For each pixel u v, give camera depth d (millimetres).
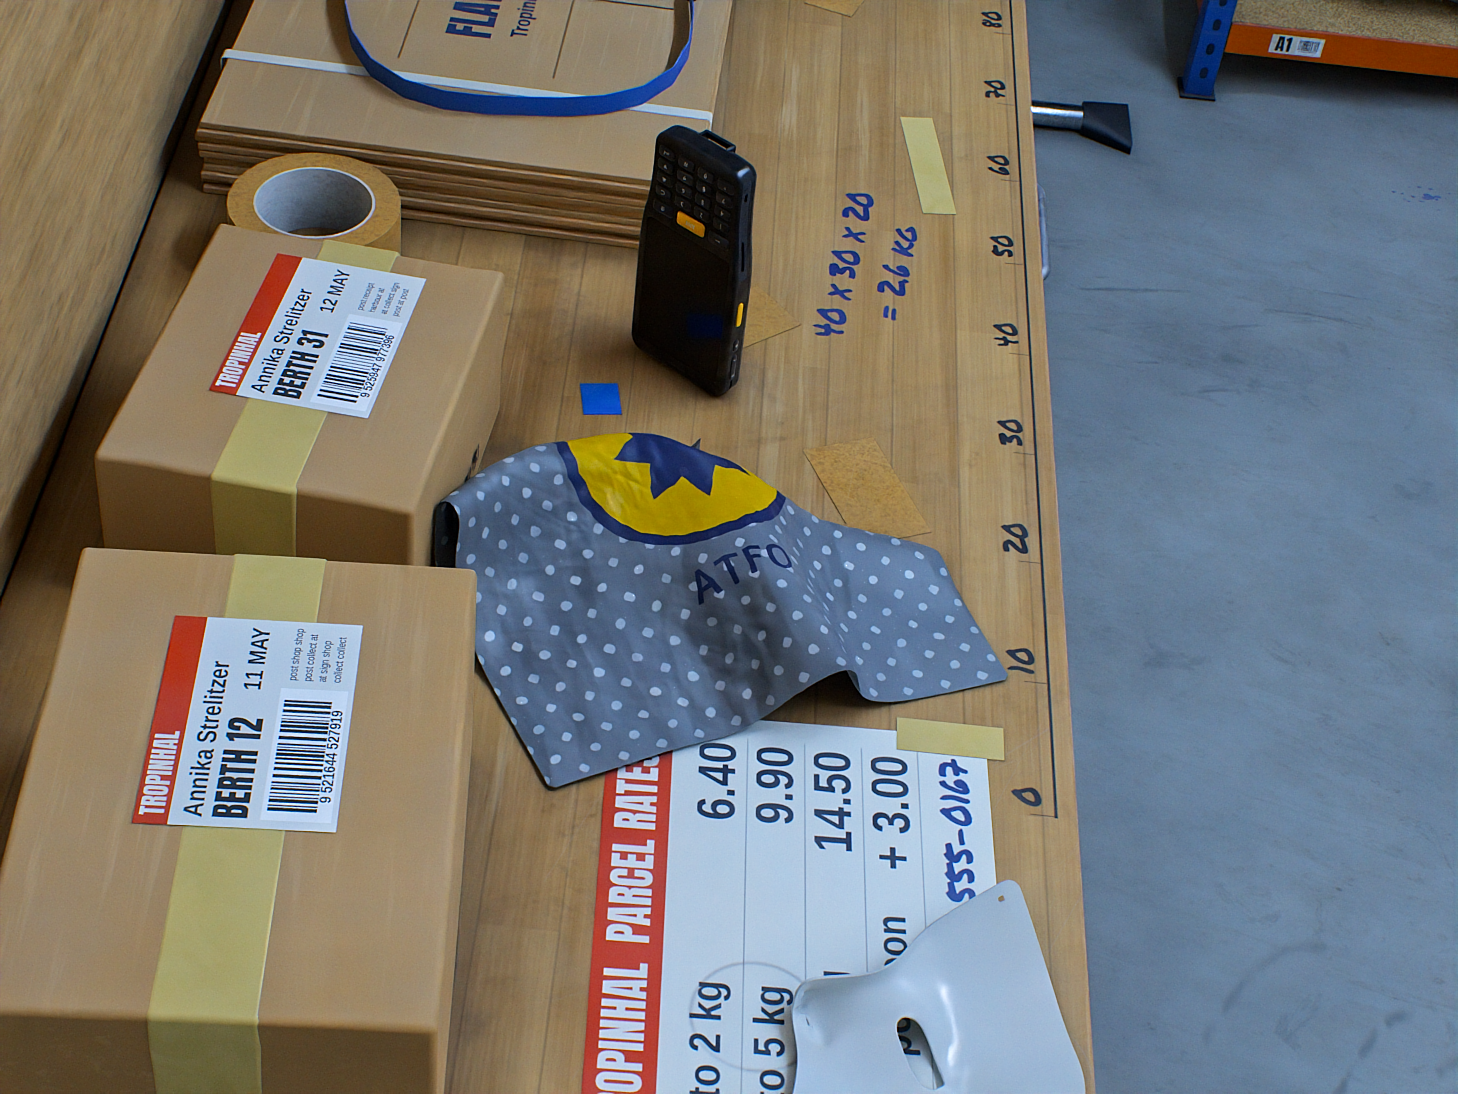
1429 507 2913
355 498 1288
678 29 1750
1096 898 2433
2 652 1333
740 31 1860
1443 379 3096
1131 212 3300
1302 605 2769
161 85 1624
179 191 1649
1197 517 2862
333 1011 1018
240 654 1157
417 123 1636
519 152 1622
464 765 1150
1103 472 2905
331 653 1163
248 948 1036
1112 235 3257
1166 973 2373
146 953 1030
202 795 1093
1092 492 2877
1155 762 2573
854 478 1500
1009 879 1282
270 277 1414
